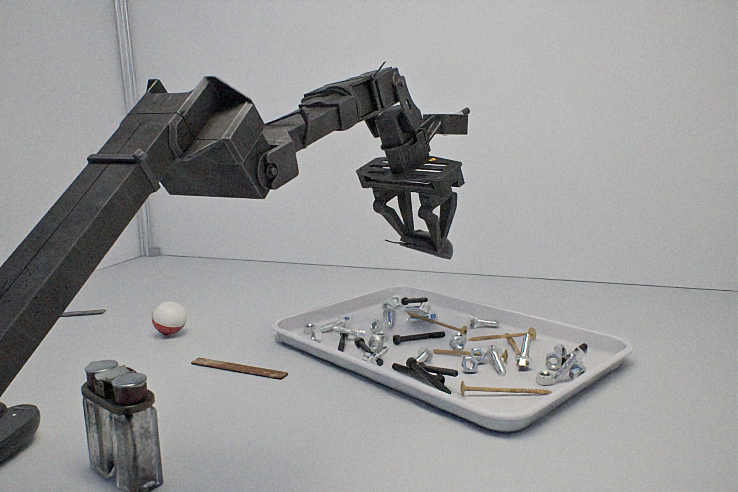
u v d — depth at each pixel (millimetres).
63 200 362
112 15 1300
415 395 664
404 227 800
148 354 821
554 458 554
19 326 306
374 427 615
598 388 691
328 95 613
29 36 1114
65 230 341
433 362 769
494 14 1076
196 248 1385
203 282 1174
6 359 302
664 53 1004
